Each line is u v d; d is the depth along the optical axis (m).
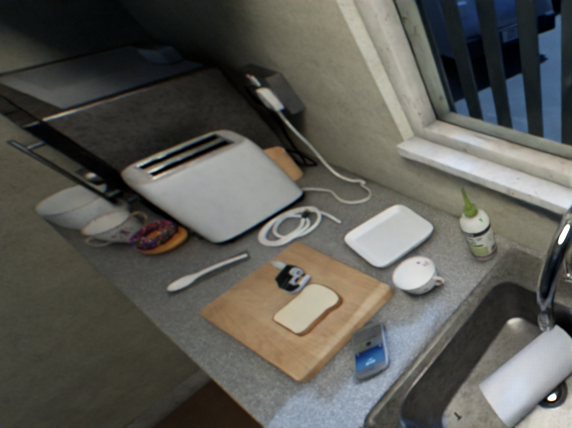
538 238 0.701
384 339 0.587
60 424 1.085
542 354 0.624
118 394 1.187
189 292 0.673
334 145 0.874
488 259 0.720
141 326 1.170
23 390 0.986
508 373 0.604
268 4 0.555
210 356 0.580
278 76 0.713
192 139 0.723
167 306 0.651
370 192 0.880
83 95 0.648
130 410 1.237
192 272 0.708
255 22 0.616
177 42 0.878
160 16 0.807
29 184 0.858
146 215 0.788
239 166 0.715
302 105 0.775
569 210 0.305
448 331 0.606
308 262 0.697
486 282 0.681
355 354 0.567
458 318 0.625
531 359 0.618
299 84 0.714
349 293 0.642
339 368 0.563
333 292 0.629
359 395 0.533
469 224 0.620
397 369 0.561
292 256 0.709
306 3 0.505
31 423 1.027
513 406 0.576
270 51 0.669
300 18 0.540
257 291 0.647
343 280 0.664
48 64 0.770
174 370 1.313
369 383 0.546
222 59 0.816
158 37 0.919
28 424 1.022
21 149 0.638
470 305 0.644
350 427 0.501
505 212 0.687
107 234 0.717
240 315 0.611
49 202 0.759
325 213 0.823
